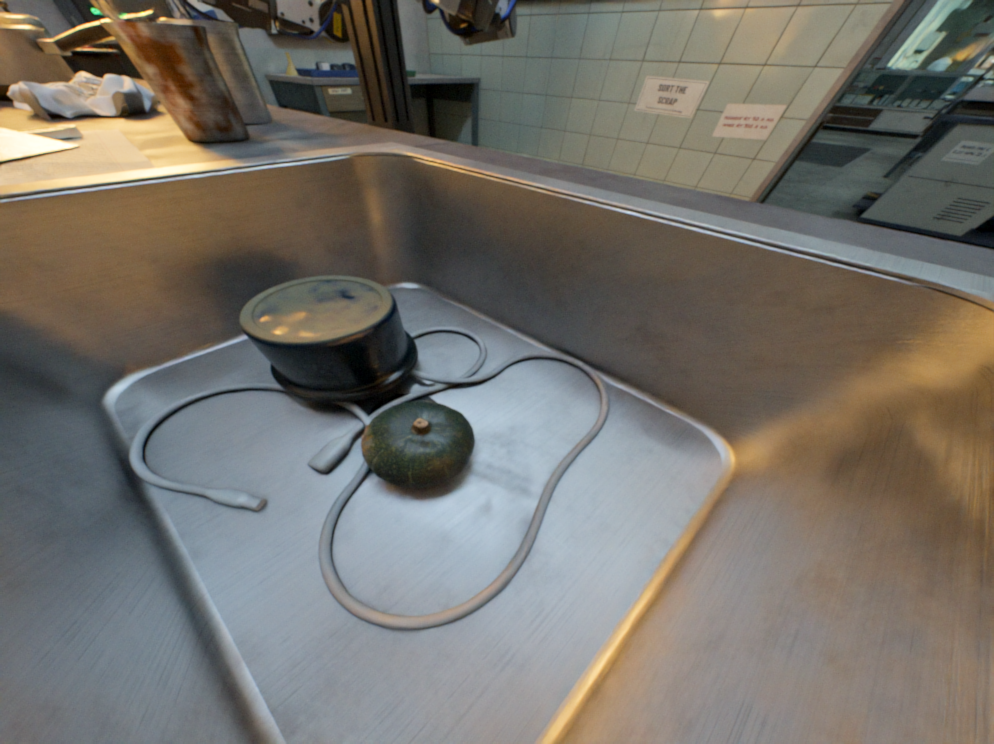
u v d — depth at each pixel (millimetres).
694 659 121
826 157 4195
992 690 61
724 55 1201
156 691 123
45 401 215
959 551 84
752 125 1268
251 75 373
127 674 120
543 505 210
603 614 174
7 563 120
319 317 222
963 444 110
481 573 186
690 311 218
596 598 179
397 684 153
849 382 177
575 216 228
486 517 209
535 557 193
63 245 217
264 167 260
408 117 649
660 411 277
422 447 196
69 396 241
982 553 80
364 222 341
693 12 1182
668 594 170
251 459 234
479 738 141
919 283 144
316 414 265
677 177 1534
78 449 201
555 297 286
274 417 262
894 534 102
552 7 1425
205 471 227
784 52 1111
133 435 246
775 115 1214
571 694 152
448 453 198
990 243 1994
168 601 161
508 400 281
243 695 148
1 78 470
